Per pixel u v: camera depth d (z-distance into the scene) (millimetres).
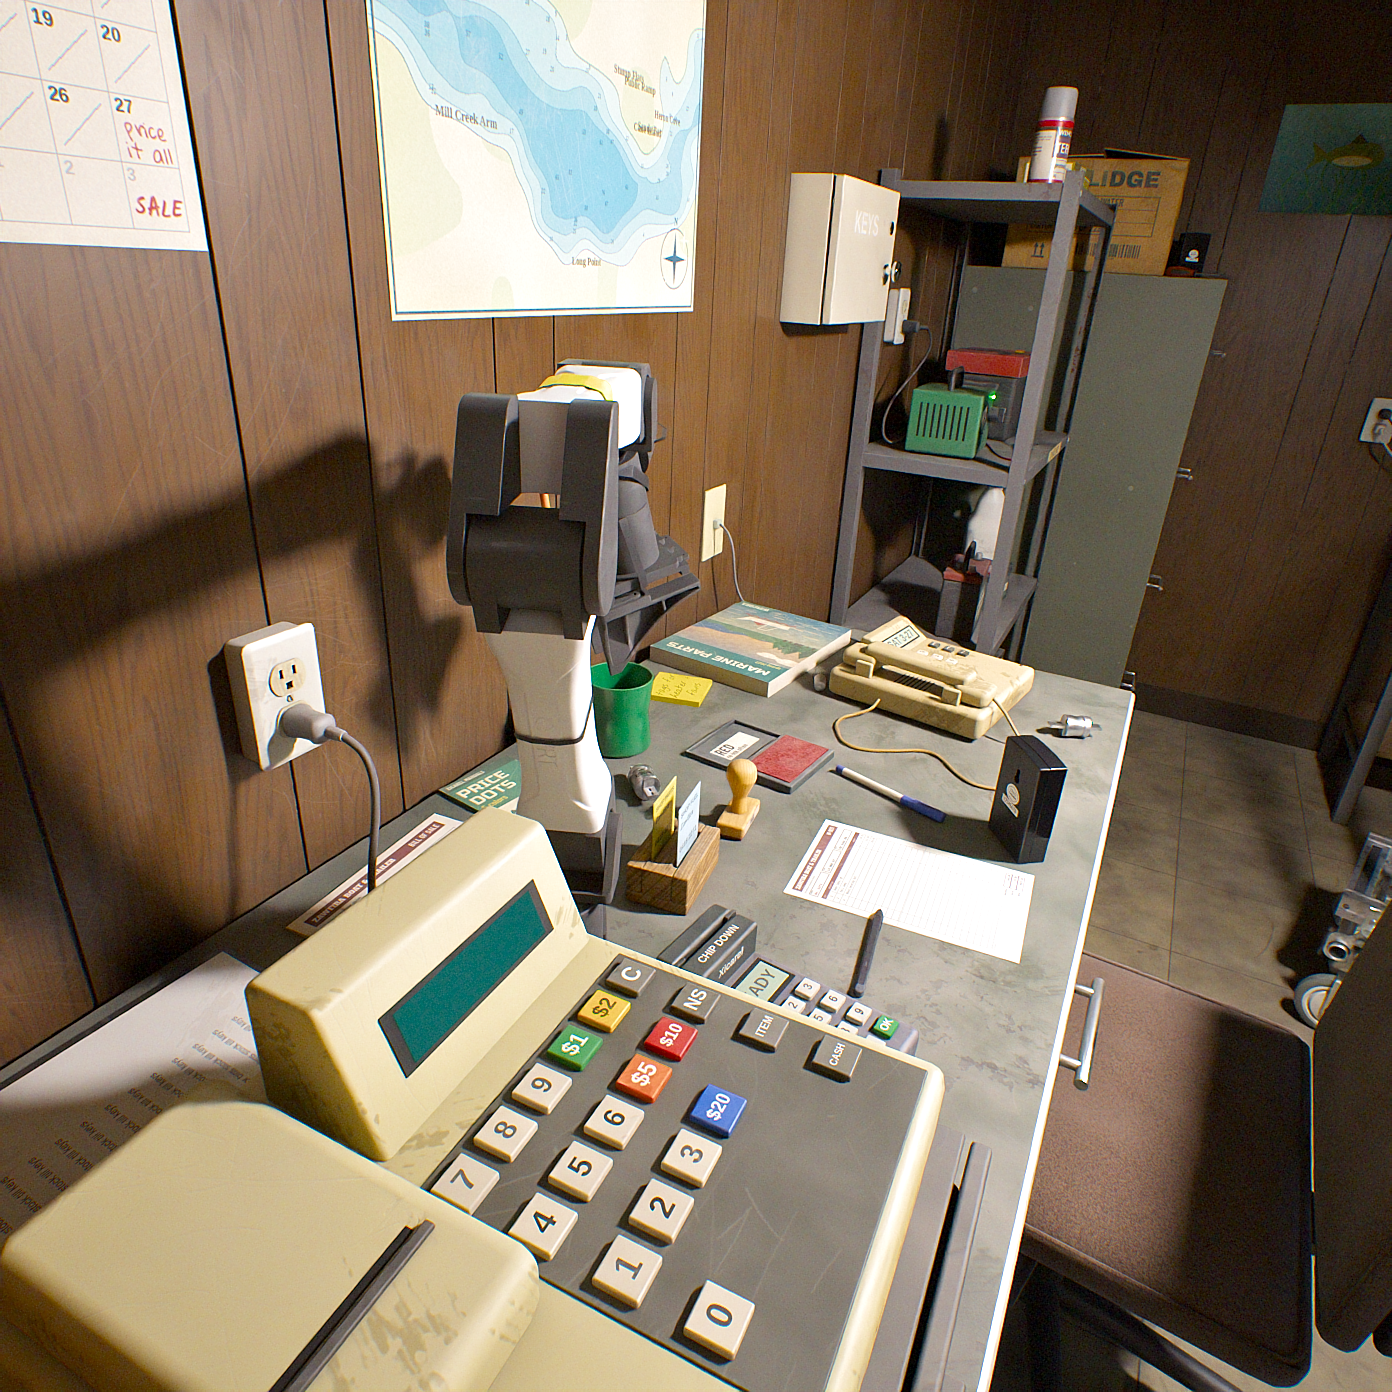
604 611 545
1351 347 2448
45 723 617
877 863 906
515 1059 475
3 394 549
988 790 1048
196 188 620
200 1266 336
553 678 579
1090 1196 891
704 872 850
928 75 1877
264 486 725
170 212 609
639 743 1072
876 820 978
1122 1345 1130
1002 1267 539
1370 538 2579
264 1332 317
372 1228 353
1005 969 776
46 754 623
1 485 560
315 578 792
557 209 955
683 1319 360
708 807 984
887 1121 451
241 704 742
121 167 576
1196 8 2349
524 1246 355
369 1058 418
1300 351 2502
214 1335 315
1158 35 2404
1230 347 2574
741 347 1414
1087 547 2549
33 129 530
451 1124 437
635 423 700
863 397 1912
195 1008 682
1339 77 2270
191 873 750
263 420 710
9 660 588
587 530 517
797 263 1467
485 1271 340
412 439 854
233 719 751
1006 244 2389
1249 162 2410
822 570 2027
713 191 1228
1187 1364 1101
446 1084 452
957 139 2164
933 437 1937
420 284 816
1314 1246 850
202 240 633
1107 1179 906
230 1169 372
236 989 702
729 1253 386
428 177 794
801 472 1770
